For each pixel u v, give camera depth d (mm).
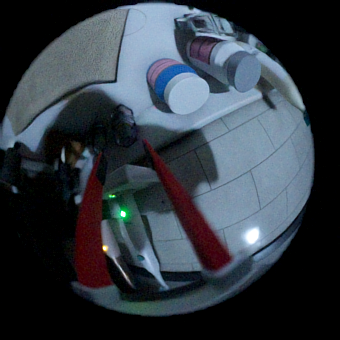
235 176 120
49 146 154
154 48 79
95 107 149
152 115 189
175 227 150
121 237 205
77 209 390
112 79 101
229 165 128
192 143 165
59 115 115
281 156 69
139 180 107
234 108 119
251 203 95
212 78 134
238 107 117
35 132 95
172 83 83
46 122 104
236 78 57
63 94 79
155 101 189
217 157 140
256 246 54
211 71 82
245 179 110
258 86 78
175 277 104
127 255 184
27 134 76
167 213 163
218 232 111
